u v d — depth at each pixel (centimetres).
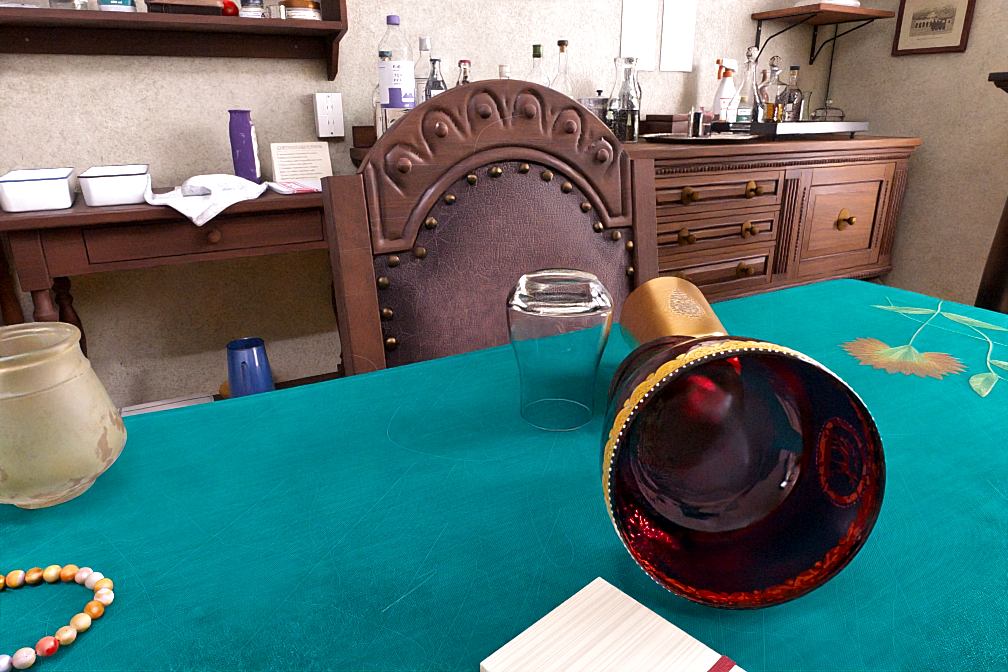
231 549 33.0
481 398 50.1
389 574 31.2
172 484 38.8
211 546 33.2
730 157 185.3
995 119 219.0
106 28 148.7
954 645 26.7
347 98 181.1
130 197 132.7
